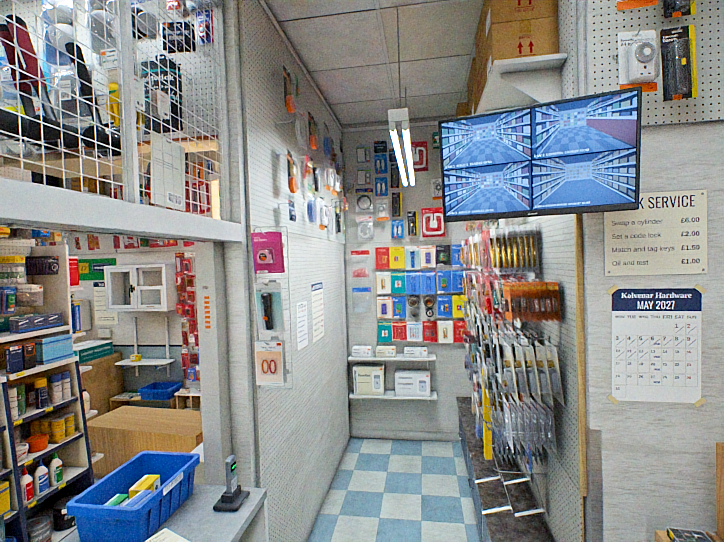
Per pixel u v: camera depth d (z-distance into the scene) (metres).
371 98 3.311
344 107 3.488
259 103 1.905
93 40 1.628
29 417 2.451
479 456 2.629
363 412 3.966
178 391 4.112
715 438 1.370
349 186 3.920
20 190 0.775
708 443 1.374
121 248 4.331
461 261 3.671
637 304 1.395
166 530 1.238
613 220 1.396
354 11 2.154
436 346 3.834
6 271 2.504
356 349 3.802
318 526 2.670
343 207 3.343
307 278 2.614
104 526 1.246
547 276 1.810
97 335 4.432
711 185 1.349
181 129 1.595
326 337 3.076
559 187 1.314
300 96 2.572
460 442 3.822
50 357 2.602
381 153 3.861
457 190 1.444
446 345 3.819
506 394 2.036
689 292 1.368
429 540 2.504
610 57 1.367
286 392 2.162
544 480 1.946
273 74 2.093
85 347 3.945
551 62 1.524
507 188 1.377
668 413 1.391
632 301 1.397
